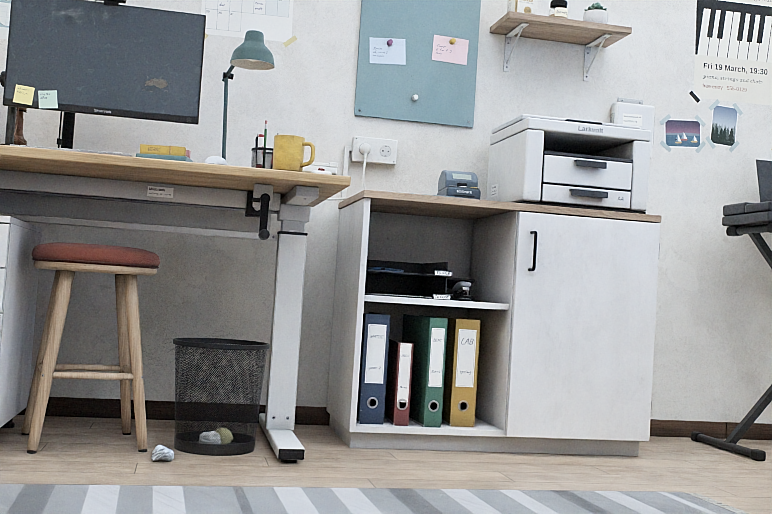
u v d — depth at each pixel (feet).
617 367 9.054
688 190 11.004
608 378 9.031
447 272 8.889
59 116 9.535
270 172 7.544
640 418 9.089
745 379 11.084
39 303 9.438
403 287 9.904
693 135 11.033
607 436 9.010
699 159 11.047
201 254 9.792
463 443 8.868
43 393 7.490
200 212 9.191
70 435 8.351
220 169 7.461
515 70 10.594
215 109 9.870
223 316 9.821
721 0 11.168
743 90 11.195
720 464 9.057
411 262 10.160
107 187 8.317
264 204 7.683
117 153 7.552
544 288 8.921
